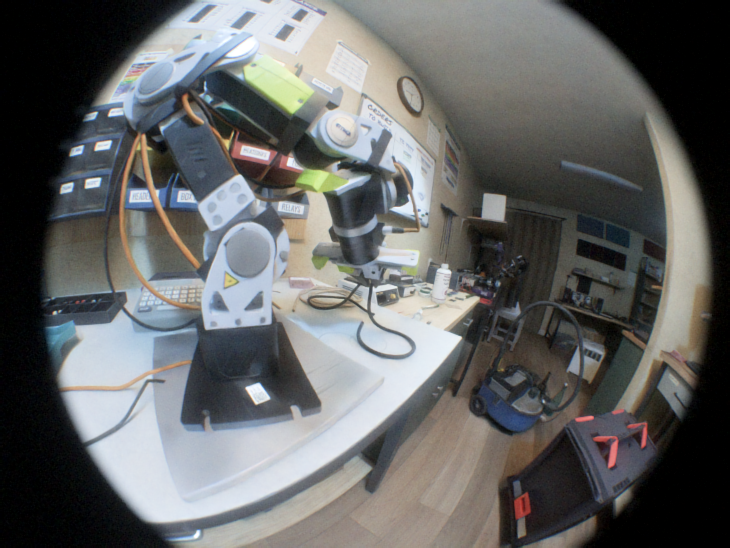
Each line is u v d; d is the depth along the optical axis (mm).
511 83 622
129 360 83
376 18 350
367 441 139
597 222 1789
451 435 905
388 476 627
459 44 458
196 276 294
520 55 339
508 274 2423
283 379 159
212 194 102
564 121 667
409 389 205
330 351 242
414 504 459
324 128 133
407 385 212
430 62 693
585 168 994
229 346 128
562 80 320
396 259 260
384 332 353
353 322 376
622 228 1407
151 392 77
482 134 1427
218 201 101
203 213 96
